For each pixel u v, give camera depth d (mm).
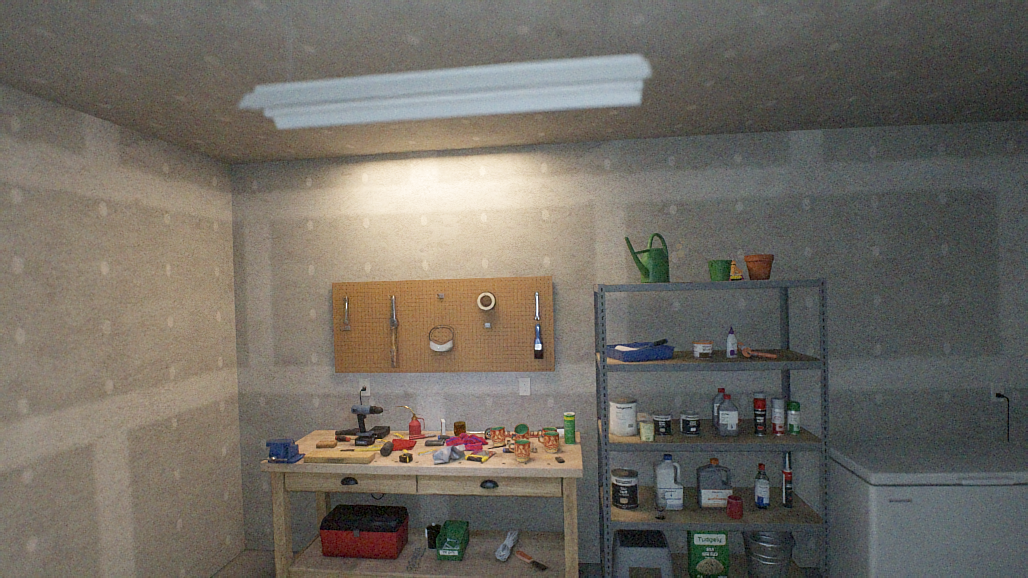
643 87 2254
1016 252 2831
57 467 2144
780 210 2981
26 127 2052
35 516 2039
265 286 3359
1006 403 2844
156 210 2741
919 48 1897
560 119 2670
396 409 3263
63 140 2215
